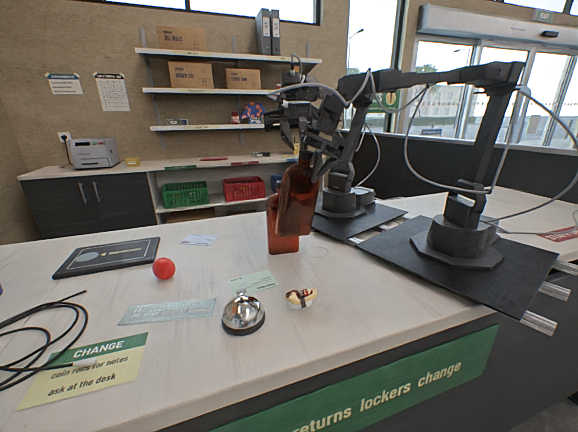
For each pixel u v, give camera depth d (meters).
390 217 0.951
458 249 0.658
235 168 2.867
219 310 0.544
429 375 0.626
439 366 0.629
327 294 0.589
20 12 1.961
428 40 3.190
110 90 2.289
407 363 0.577
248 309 0.484
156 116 2.453
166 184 2.623
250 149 2.865
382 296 0.580
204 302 0.568
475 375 0.711
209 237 0.868
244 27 2.471
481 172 0.630
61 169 2.161
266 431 0.491
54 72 2.133
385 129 3.468
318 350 0.449
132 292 0.603
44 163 2.305
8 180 2.035
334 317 0.522
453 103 3.654
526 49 3.655
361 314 0.529
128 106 2.369
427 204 1.165
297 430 0.522
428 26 2.929
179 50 2.123
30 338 0.480
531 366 0.898
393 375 0.574
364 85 0.509
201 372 0.413
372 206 1.067
